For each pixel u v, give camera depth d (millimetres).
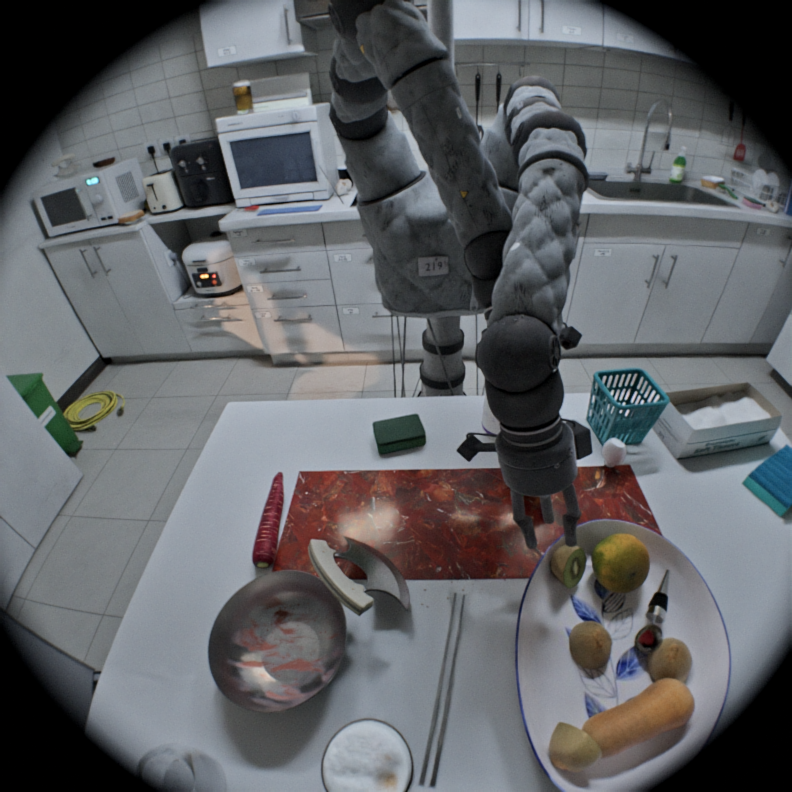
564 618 500
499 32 1380
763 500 609
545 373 361
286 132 1587
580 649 450
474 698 445
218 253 1978
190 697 452
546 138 445
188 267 2011
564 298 377
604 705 417
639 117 1803
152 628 519
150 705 441
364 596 474
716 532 579
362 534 623
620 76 1681
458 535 613
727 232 1637
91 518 1541
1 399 1295
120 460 1790
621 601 509
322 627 507
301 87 1665
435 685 459
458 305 920
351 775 278
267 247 1782
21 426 1388
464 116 423
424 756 398
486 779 379
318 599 520
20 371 1796
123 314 2157
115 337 2264
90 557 1402
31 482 1423
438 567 575
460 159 439
